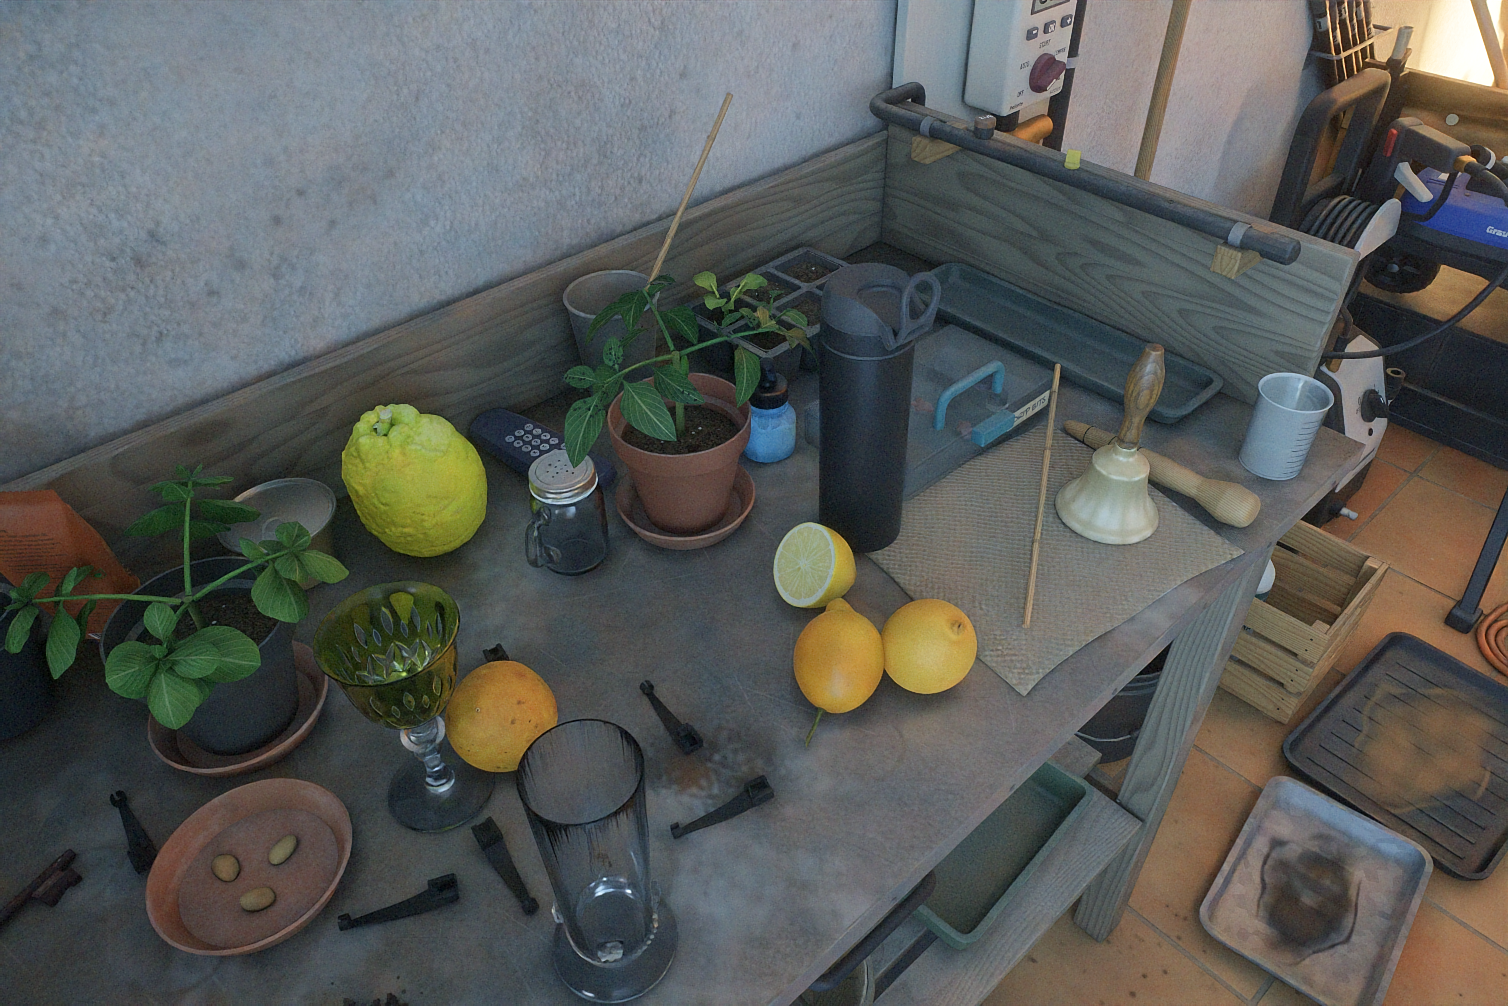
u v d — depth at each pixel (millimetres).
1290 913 1506
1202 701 1148
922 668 698
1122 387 976
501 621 797
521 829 662
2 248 686
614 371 738
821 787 680
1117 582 812
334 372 849
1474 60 2584
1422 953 1463
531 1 853
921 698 734
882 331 705
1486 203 1729
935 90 1215
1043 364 1034
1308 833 1603
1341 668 1850
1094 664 754
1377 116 1780
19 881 642
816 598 769
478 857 647
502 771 674
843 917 613
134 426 799
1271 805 1638
